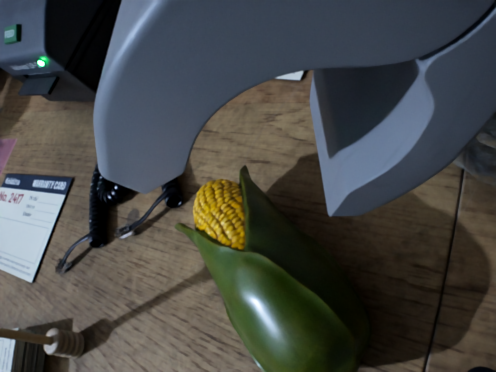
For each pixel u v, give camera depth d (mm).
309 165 271
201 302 272
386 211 231
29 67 403
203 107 86
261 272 186
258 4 66
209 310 266
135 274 313
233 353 245
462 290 194
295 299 176
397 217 226
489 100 85
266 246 196
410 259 214
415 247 215
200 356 256
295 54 75
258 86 325
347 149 129
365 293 219
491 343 178
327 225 247
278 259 190
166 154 105
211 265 213
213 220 222
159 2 65
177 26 69
